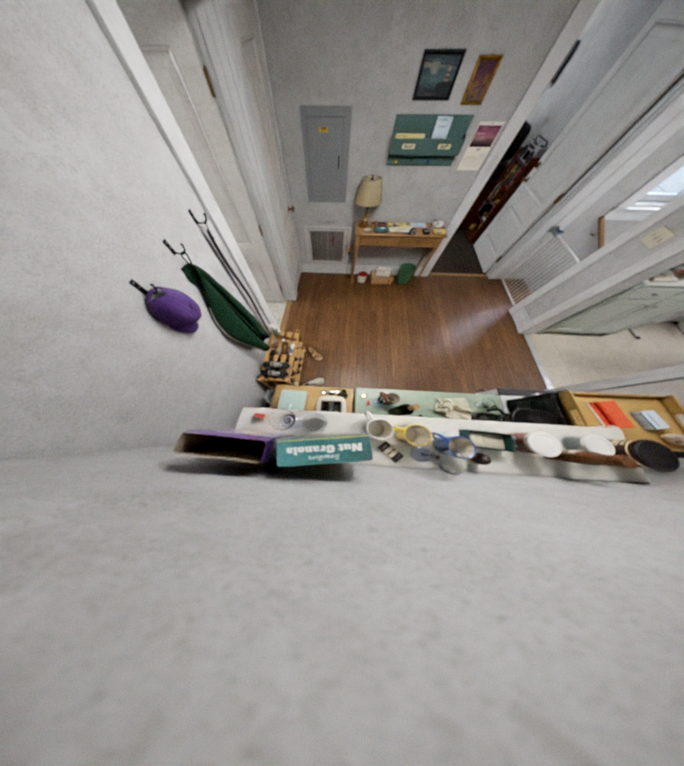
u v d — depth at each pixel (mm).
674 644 105
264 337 1385
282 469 481
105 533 174
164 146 674
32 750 60
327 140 1620
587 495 411
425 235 2081
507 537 211
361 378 2170
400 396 1181
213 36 895
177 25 856
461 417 1107
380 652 93
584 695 82
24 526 177
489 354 2301
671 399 851
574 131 1900
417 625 107
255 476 399
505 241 2598
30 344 421
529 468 614
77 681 76
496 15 1108
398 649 95
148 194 636
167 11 828
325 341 2401
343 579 137
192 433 435
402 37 1185
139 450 634
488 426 674
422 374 2188
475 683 83
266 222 1690
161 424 766
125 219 577
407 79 1324
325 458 376
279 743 64
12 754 59
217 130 1156
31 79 391
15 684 74
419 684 82
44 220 424
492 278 2887
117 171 547
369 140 1612
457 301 2693
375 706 74
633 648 102
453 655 93
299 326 2511
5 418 397
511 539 207
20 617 99
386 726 70
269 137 1482
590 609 125
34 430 438
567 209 1987
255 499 275
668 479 713
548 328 2303
